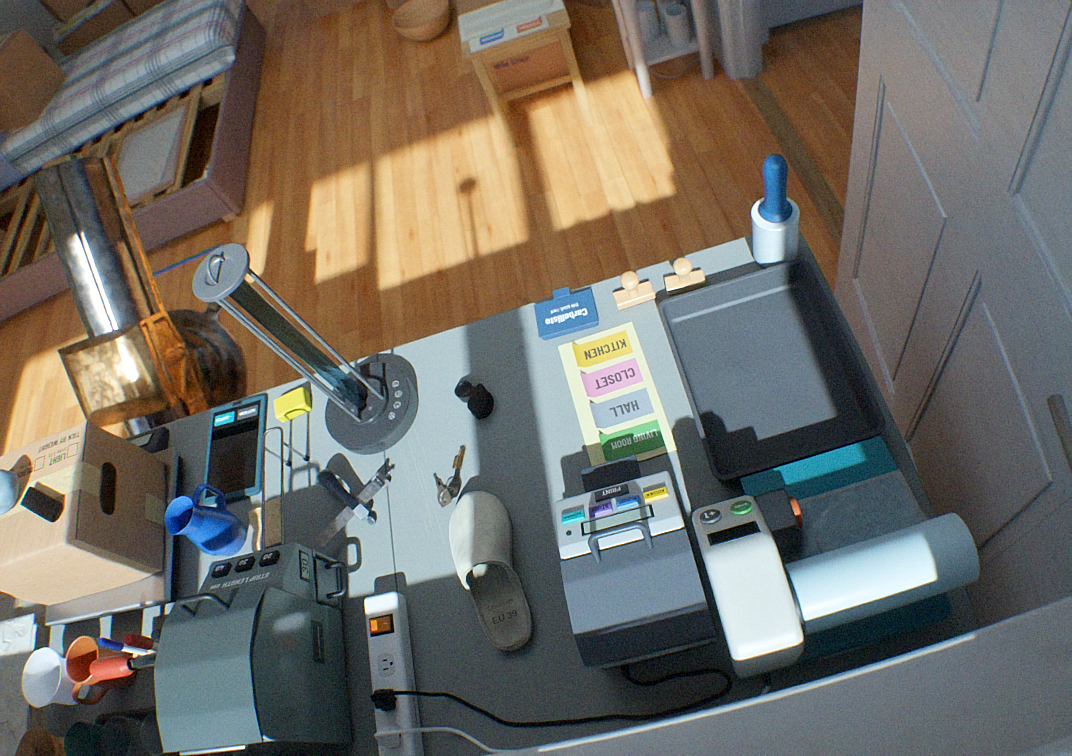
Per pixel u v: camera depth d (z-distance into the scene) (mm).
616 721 851
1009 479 893
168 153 2785
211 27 2854
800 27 2431
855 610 671
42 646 1216
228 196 2696
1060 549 748
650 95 2454
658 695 853
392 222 2513
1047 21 574
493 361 1167
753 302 1078
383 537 1070
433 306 2266
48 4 3319
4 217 3591
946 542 659
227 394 1909
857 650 808
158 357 1562
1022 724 520
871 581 666
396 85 2937
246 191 2886
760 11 2318
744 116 2290
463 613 977
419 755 876
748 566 680
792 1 2370
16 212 3054
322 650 927
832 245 1959
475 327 1211
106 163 1550
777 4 2375
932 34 857
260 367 2363
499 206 2398
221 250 850
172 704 770
